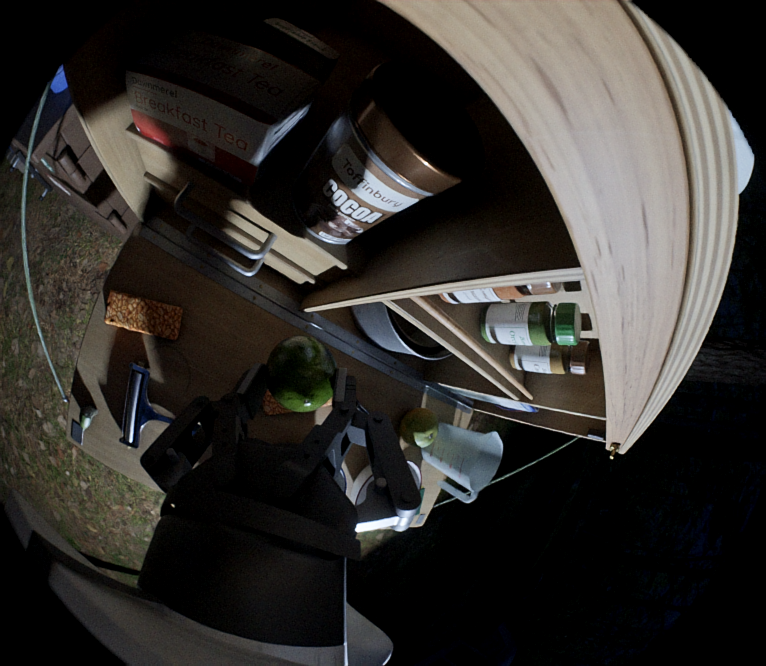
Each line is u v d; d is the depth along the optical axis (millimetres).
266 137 105
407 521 86
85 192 160
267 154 129
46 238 309
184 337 269
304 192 157
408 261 164
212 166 138
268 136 105
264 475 89
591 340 245
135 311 216
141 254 224
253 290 319
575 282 181
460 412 584
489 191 128
